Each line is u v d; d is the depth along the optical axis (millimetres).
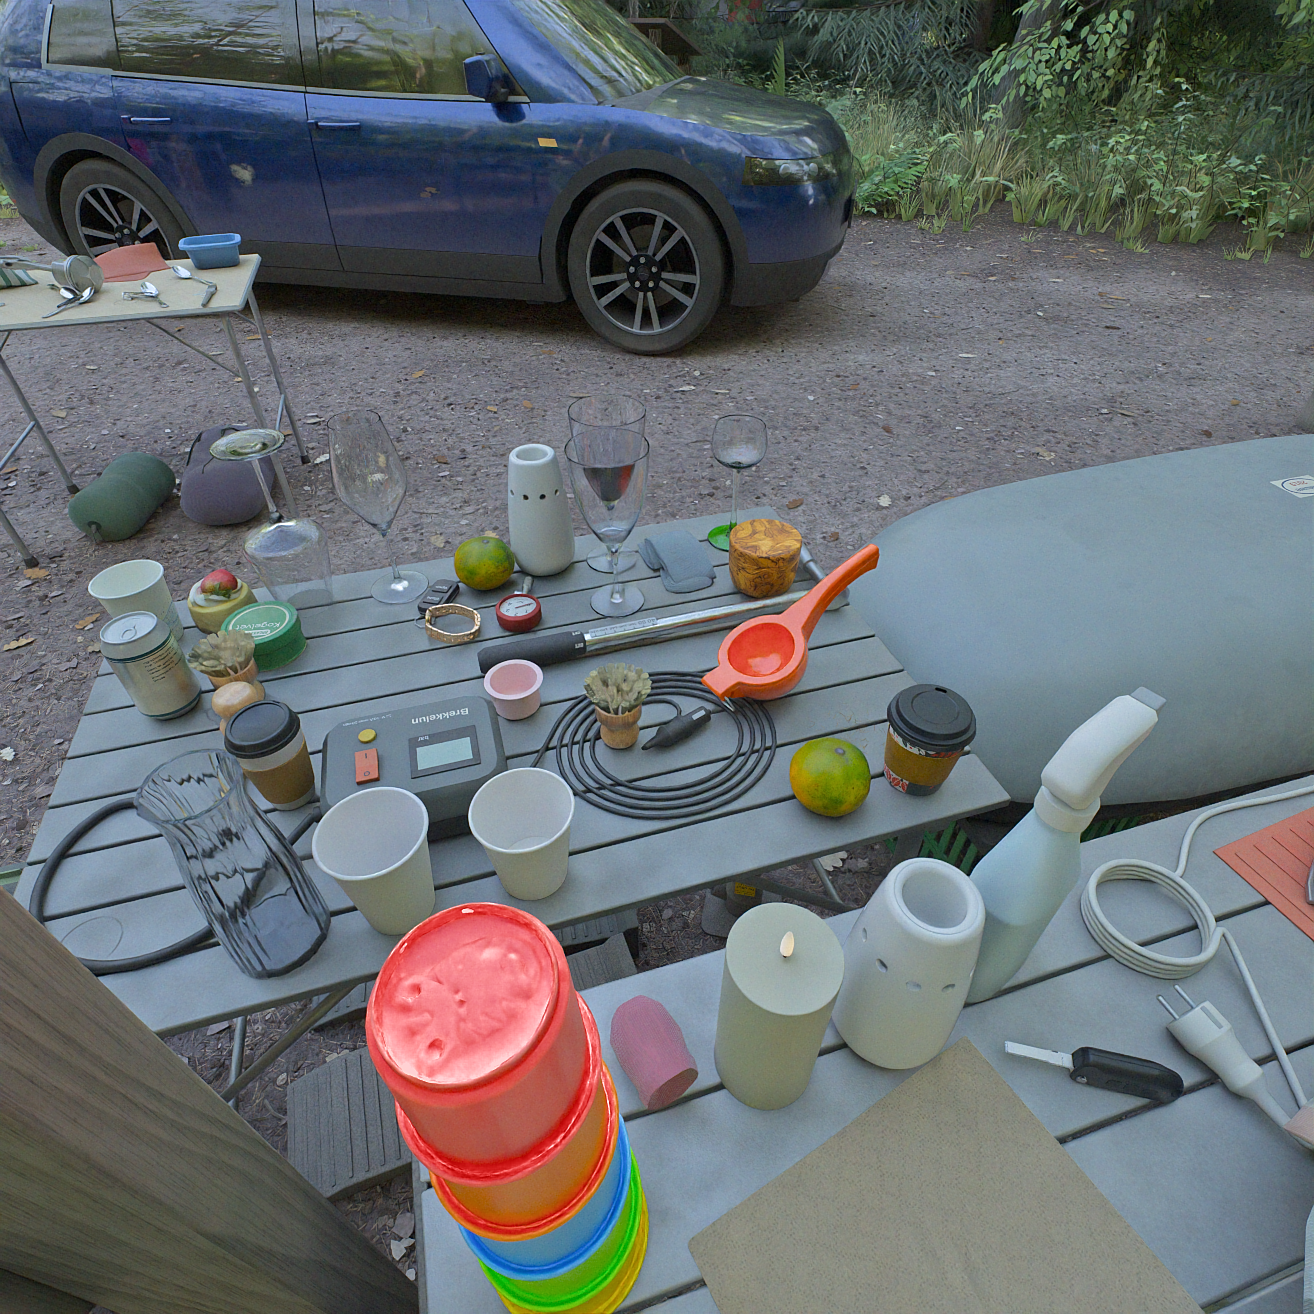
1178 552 1183
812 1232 478
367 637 960
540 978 259
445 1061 239
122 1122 327
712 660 924
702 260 3332
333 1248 551
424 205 3433
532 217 3362
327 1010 711
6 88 3581
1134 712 450
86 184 3758
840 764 714
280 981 623
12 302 2045
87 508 2335
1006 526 1258
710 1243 474
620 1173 384
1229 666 1061
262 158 3467
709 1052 561
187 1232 367
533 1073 239
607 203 3270
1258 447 1485
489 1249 362
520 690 880
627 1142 392
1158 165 5286
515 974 259
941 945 448
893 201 6386
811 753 728
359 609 1005
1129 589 1124
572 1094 276
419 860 609
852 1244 473
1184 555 1177
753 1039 465
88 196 3803
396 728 741
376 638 959
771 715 853
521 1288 401
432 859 711
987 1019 578
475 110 3185
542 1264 356
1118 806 1149
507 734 832
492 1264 356
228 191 3597
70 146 3634
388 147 3317
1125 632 1069
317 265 3754
